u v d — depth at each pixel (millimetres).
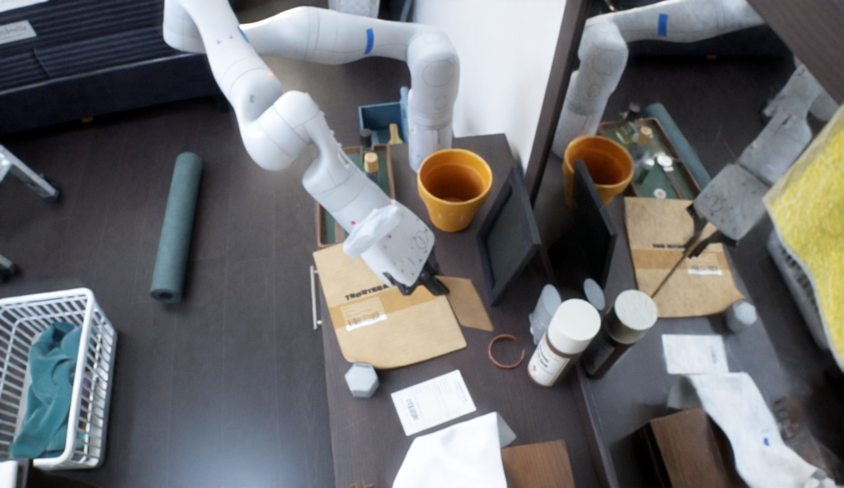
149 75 2161
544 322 876
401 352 930
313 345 1816
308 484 1561
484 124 1514
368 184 696
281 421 1669
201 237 2064
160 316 1872
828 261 316
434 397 892
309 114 618
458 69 927
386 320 967
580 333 715
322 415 1682
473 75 1559
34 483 1175
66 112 2216
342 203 680
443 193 1101
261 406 1696
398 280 749
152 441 1620
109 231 2083
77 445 1511
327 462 1600
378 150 1190
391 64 2646
